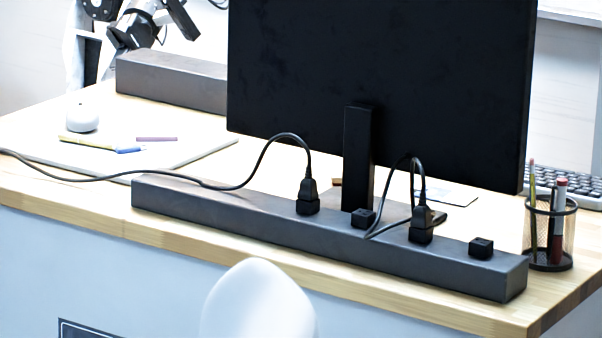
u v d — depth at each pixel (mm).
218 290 1671
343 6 2668
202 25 4924
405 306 2482
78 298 2861
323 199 2816
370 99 2685
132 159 2975
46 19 5240
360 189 2709
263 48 2771
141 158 2982
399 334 2525
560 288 2516
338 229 2579
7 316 2965
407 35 2619
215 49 4920
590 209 2840
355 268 2565
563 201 2561
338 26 2683
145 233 2717
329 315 2586
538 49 4365
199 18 4923
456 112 2607
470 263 2465
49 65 5282
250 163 3018
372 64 2667
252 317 1603
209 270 2691
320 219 2617
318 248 2603
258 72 2789
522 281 2492
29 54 5315
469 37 2562
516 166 2576
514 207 2844
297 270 2572
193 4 4922
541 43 4356
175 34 4985
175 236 2685
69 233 2834
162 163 2959
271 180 2935
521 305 2451
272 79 2777
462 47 2573
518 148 2567
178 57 3396
